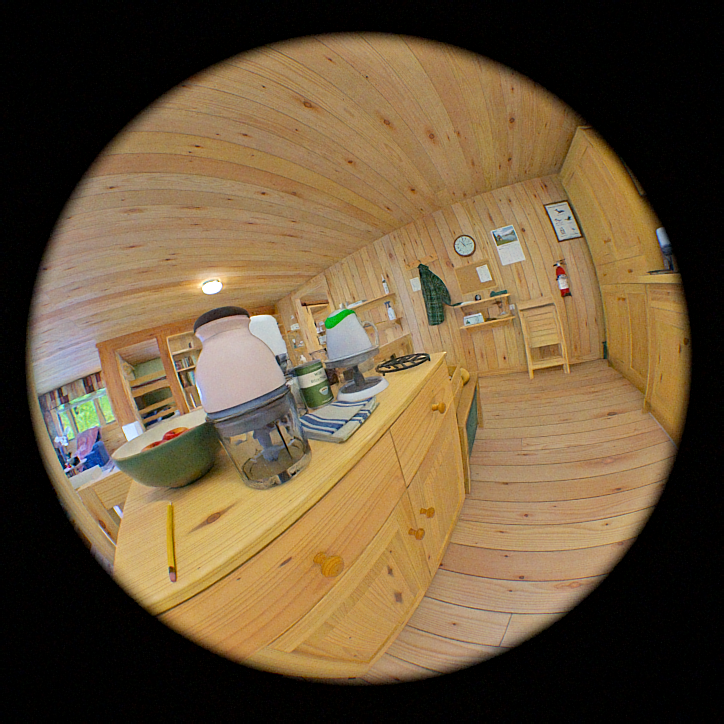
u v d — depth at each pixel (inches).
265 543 5.37
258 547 5.11
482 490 32.41
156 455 6.53
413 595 12.73
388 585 10.15
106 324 55.64
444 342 97.99
